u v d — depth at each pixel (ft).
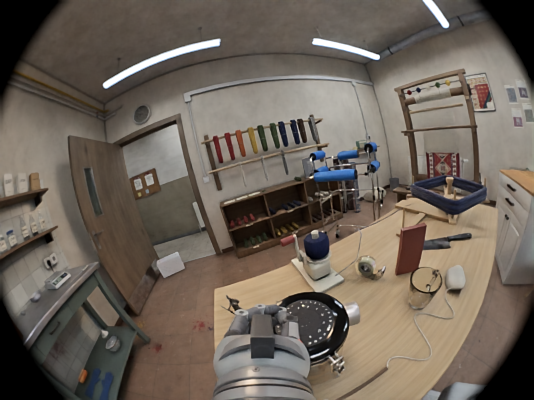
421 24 2.373
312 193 8.643
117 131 5.434
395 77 6.728
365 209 8.382
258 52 6.511
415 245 1.053
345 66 8.060
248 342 0.257
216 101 6.667
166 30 3.013
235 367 0.201
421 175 6.406
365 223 6.977
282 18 4.078
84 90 2.880
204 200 7.285
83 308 1.877
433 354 0.321
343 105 8.420
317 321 0.580
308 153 8.278
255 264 6.383
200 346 2.852
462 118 3.630
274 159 7.859
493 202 2.655
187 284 5.709
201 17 3.101
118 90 4.667
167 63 4.954
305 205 7.576
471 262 0.674
